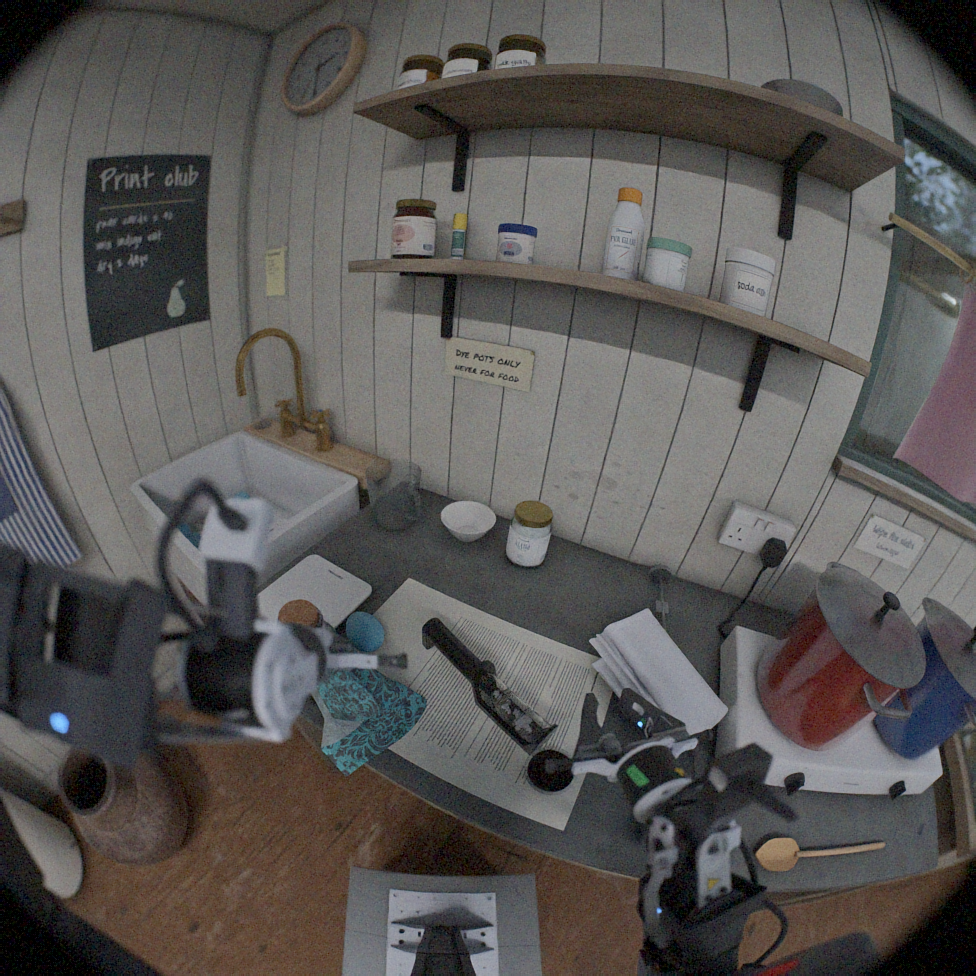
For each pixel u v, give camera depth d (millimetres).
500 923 363
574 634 613
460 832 825
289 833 717
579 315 624
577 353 659
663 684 456
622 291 424
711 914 102
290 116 626
